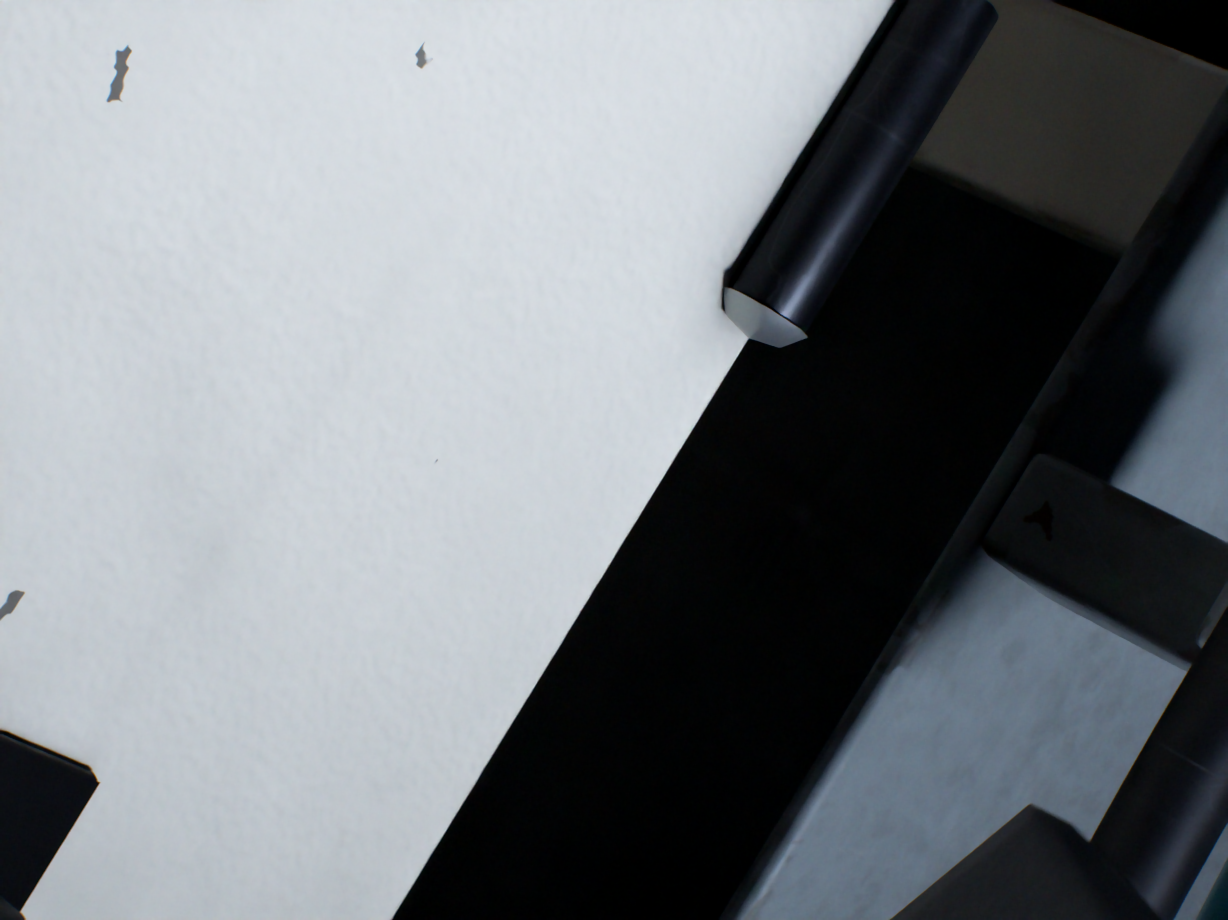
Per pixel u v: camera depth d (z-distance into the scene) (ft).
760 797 3.342
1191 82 1.830
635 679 3.133
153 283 1.215
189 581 1.285
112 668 1.275
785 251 1.417
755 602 3.212
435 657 1.397
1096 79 1.863
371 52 1.243
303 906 1.402
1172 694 1.887
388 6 1.240
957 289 3.237
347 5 1.226
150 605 1.276
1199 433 1.800
